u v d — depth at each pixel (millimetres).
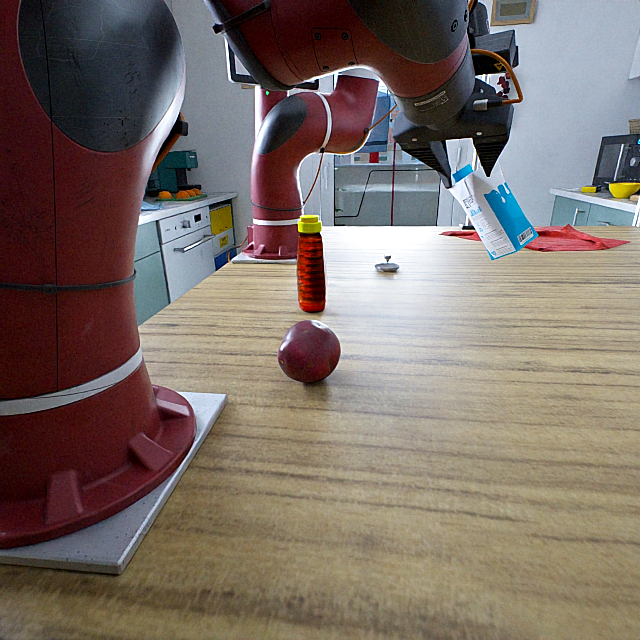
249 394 494
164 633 250
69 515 305
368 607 261
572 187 2578
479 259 1093
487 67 481
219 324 702
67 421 314
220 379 528
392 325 684
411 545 301
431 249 1218
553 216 2620
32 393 298
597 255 1105
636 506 332
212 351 605
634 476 362
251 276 980
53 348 293
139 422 362
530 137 2513
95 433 328
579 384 503
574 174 2552
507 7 2304
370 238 1395
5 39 248
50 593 275
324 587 273
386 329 669
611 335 633
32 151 250
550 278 918
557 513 326
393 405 467
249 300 816
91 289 294
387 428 428
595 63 2351
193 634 249
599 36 2308
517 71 2408
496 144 518
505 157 2567
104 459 336
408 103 427
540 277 926
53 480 316
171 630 252
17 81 245
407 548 299
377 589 272
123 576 284
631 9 2253
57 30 249
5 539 291
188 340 643
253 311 758
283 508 334
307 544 303
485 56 470
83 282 290
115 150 274
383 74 392
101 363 322
